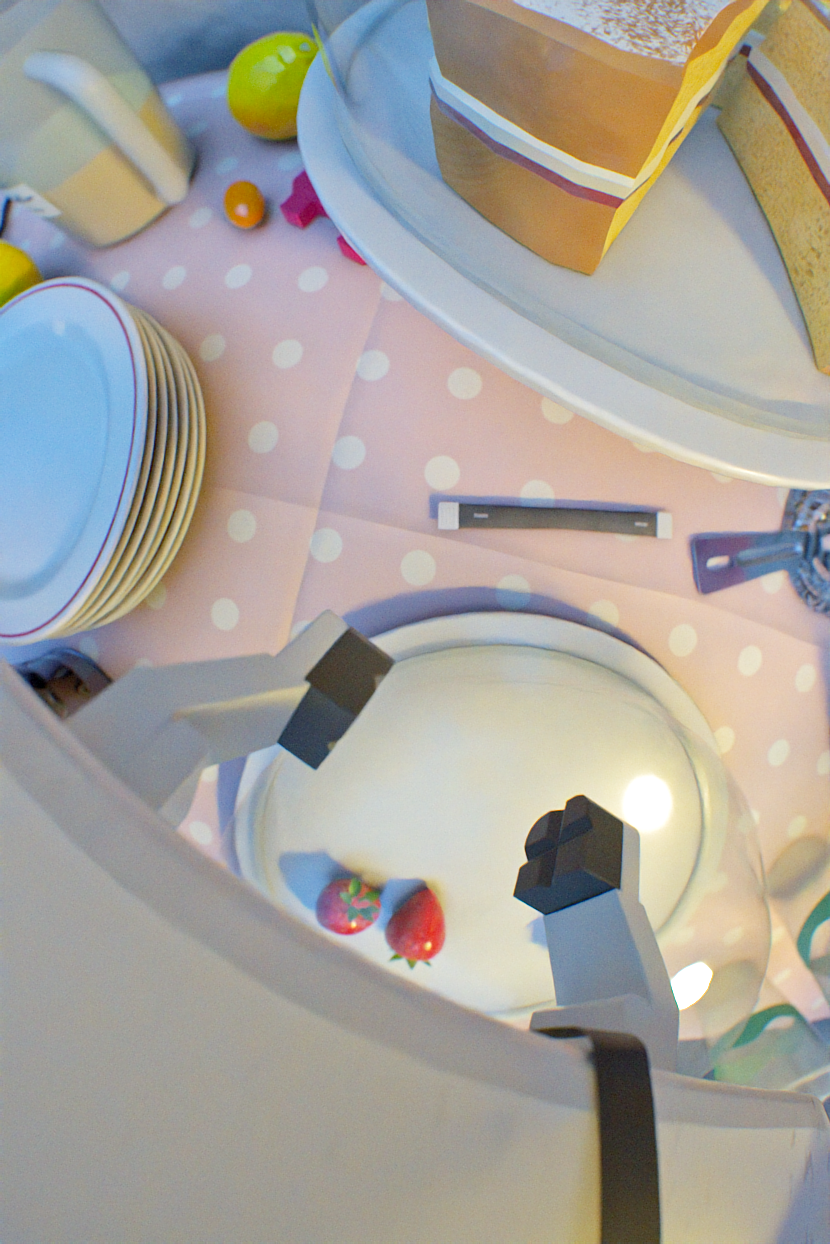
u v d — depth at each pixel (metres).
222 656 0.224
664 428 0.094
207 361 0.203
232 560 0.216
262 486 0.211
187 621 0.223
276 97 0.134
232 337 0.201
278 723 0.066
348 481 0.207
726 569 0.194
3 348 0.150
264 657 0.061
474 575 0.208
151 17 0.114
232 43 0.157
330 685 0.064
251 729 0.062
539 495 0.201
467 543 0.207
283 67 0.118
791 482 0.092
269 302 0.197
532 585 0.207
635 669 0.194
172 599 0.222
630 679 0.195
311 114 0.086
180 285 0.199
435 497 0.205
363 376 0.200
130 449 0.146
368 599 0.214
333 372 0.200
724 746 0.209
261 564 0.215
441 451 0.202
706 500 0.194
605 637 0.194
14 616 0.163
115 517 0.150
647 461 0.194
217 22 0.134
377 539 0.209
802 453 0.090
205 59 0.170
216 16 0.128
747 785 0.211
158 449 0.161
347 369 0.200
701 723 0.195
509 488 0.202
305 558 0.213
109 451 0.150
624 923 0.059
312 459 0.207
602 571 0.203
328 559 0.213
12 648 0.237
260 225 0.190
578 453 0.197
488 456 0.201
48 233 0.196
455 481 0.204
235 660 0.057
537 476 0.200
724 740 0.209
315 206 0.180
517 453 0.199
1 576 0.171
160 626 0.225
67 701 0.194
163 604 0.223
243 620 0.220
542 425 0.197
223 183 0.187
